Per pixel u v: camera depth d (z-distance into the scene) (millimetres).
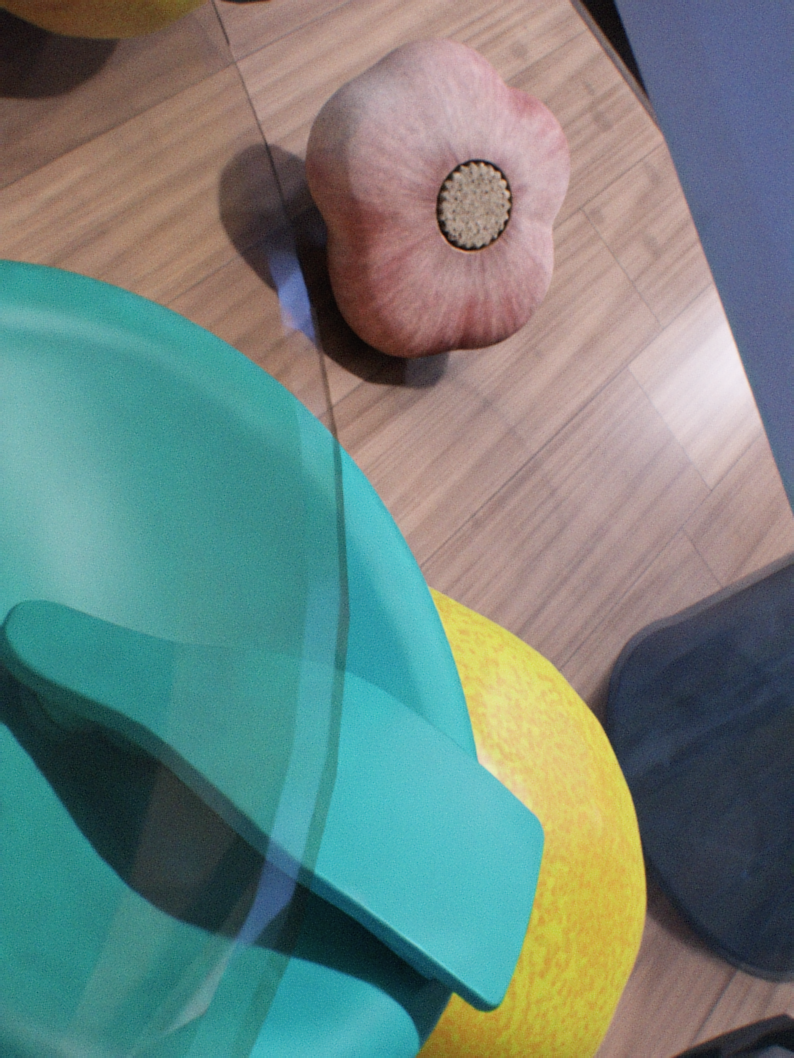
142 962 208
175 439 242
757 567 522
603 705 463
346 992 215
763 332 110
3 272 237
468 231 445
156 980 207
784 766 495
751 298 111
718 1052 153
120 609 235
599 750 343
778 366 110
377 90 439
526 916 227
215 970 212
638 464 508
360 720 226
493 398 484
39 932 202
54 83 436
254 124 471
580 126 556
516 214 448
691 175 113
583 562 479
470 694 325
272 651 226
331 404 448
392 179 438
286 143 475
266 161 468
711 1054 154
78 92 439
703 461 526
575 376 507
